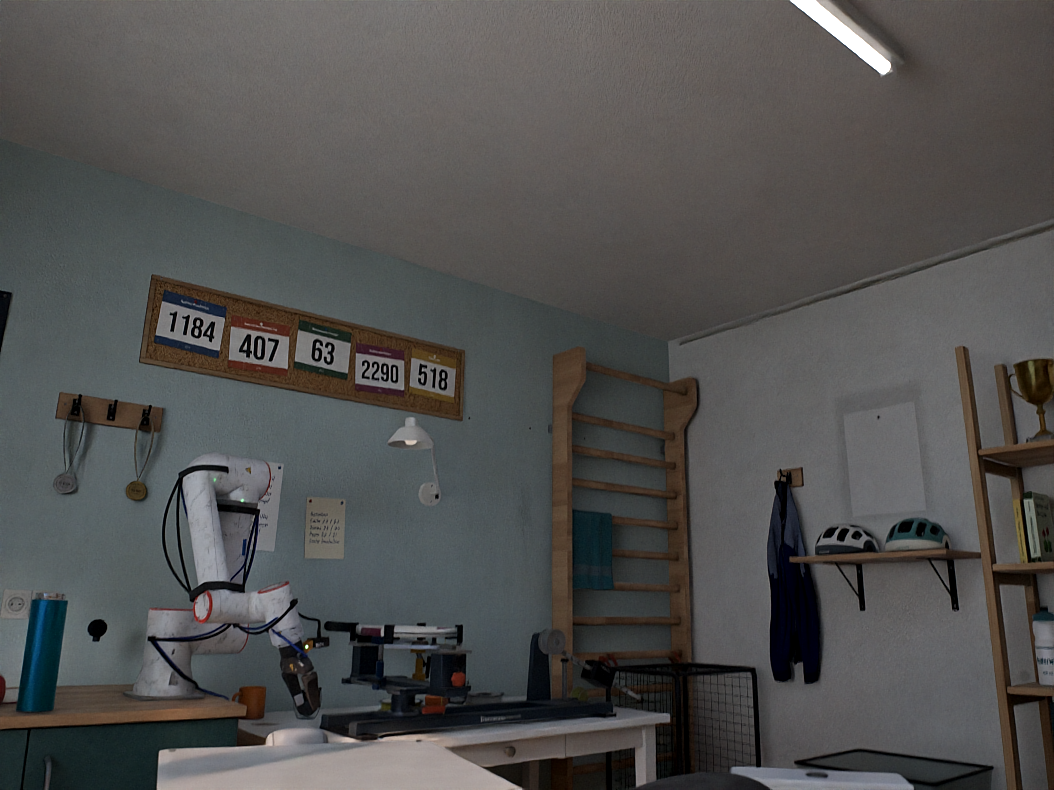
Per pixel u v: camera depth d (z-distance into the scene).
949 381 3.008
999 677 2.366
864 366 3.295
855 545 2.952
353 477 2.924
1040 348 2.773
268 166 2.559
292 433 2.810
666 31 1.932
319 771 1.102
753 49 1.988
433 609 3.021
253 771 1.090
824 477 3.353
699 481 3.873
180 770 1.082
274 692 2.594
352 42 1.985
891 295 3.253
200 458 2.158
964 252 3.030
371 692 2.802
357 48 2.007
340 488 2.883
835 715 3.131
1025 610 2.669
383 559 2.933
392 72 2.098
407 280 3.243
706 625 3.694
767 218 2.855
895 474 3.113
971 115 2.229
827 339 3.453
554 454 3.487
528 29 1.934
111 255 2.544
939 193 2.656
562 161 2.512
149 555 2.442
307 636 2.700
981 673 2.742
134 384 2.513
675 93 2.168
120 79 2.128
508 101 2.215
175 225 2.693
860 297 3.362
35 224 2.420
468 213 2.855
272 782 1.026
